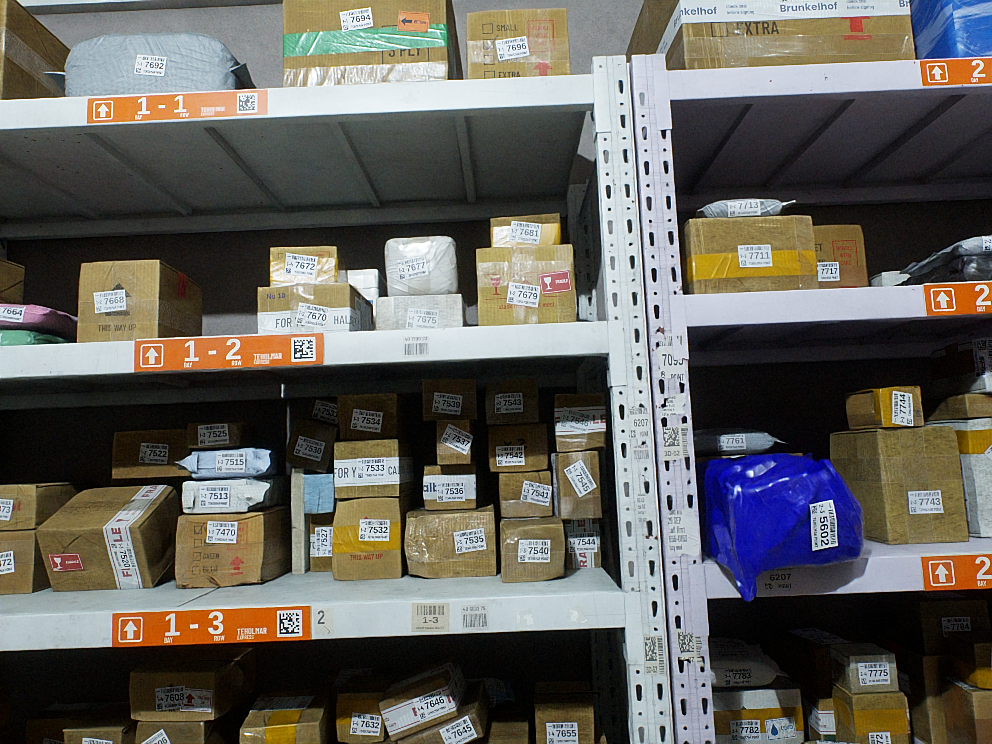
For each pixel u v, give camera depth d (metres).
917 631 1.505
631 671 1.124
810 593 1.135
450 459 1.401
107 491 1.451
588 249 1.848
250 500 1.341
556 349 1.190
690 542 1.147
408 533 1.347
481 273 1.312
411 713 1.307
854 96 1.257
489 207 1.814
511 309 1.303
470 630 1.135
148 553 1.344
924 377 1.795
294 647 1.732
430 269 1.364
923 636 1.485
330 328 1.290
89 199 1.734
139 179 1.587
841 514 1.068
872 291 1.195
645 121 1.238
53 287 1.854
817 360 1.756
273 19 1.940
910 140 1.582
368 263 1.851
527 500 1.423
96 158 1.508
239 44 1.932
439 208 1.815
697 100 1.249
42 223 1.824
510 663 1.721
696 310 1.195
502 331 1.195
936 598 1.515
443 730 1.282
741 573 1.066
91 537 1.317
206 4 1.936
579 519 1.398
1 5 1.349
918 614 1.499
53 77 1.364
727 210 1.284
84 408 1.813
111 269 1.374
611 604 1.137
